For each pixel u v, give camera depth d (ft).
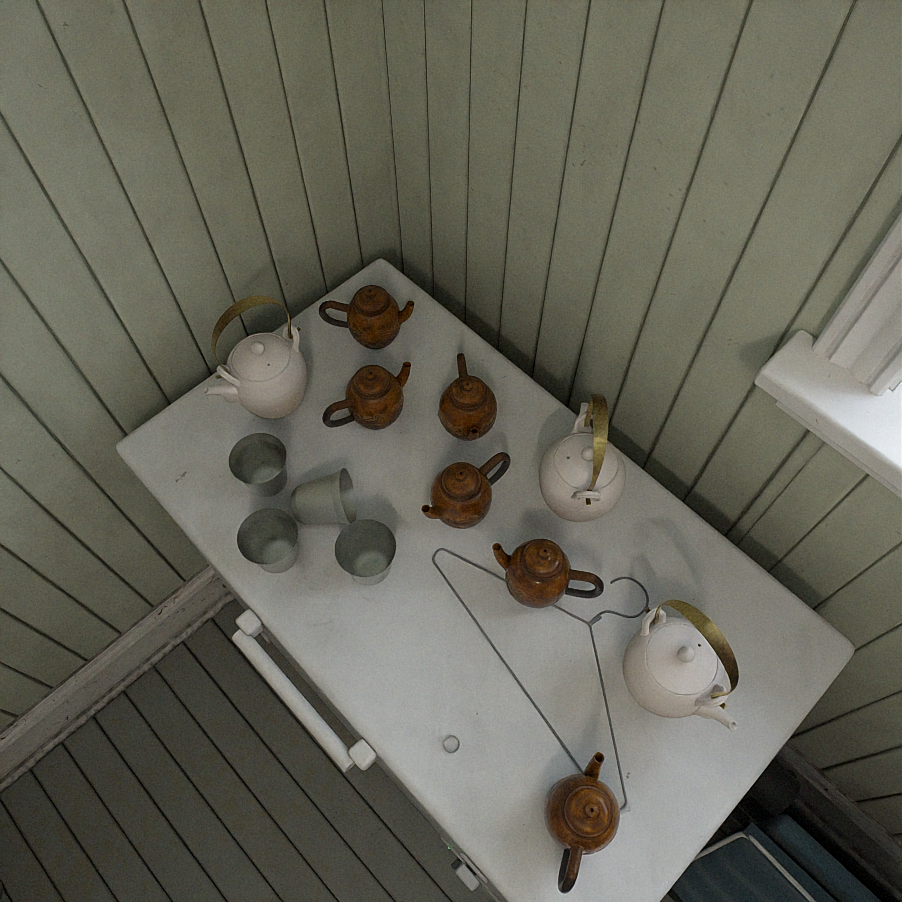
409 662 3.212
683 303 3.237
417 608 3.325
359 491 3.596
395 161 4.229
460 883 5.241
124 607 5.333
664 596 3.347
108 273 3.411
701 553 3.443
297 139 3.705
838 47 2.092
